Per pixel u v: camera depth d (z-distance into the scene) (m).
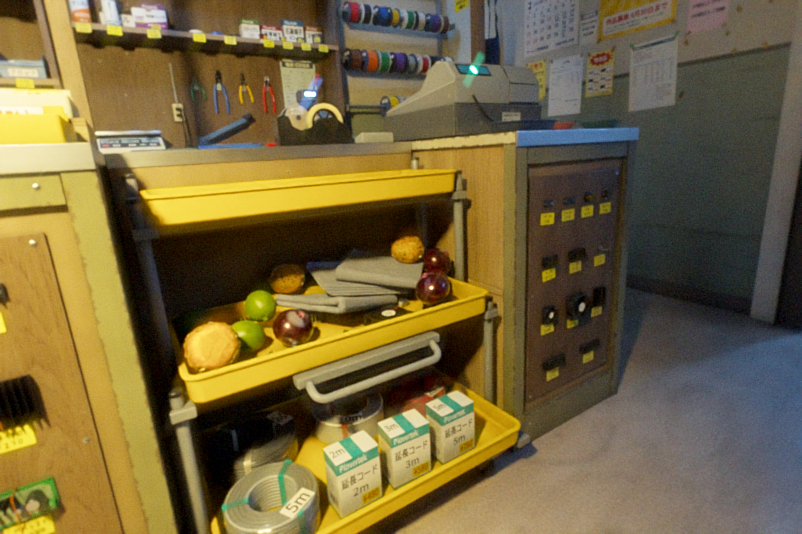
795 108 1.543
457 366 1.221
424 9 2.915
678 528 0.836
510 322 0.990
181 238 0.928
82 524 0.579
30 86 1.694
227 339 0.694
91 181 0.513
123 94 2.096
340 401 1.068
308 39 2.450
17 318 0.504
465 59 2.938
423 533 0.856
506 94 1.168
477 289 0.982
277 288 0.998
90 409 0.565
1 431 0.514
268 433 0.969
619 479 0.965
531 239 0.972
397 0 2.796
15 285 0.498
